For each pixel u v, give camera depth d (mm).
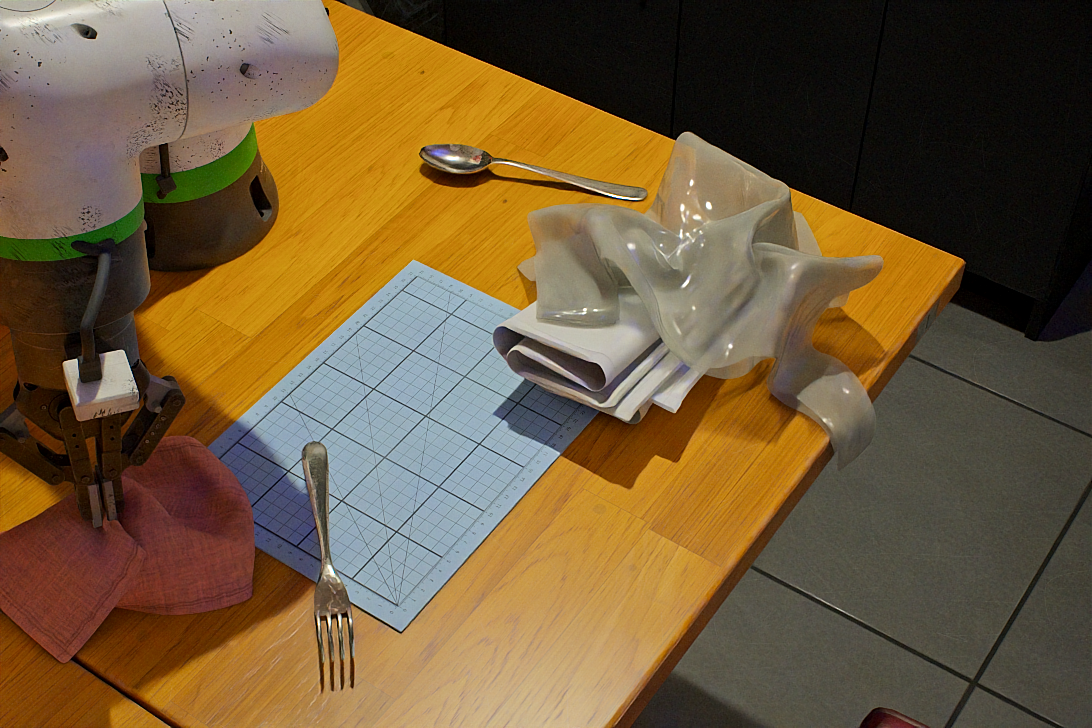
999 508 2121
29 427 1213
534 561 1125
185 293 1315
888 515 2113
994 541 2083
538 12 2491
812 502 2128
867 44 2168
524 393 1234
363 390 1236
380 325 1286
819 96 2270
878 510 2119
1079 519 2108
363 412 1220
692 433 1208
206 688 1054
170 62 905
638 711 1072
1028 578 2042
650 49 2402
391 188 1407
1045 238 2191
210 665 1066
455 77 1521
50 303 940
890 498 2133
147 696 1050
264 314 1298
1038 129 2092
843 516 2112
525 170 1425
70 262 929
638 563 1124
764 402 1230
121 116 902
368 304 1302
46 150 887
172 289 1318
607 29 2428
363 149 1445
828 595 2024
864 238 1361
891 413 2239
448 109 1486
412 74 1524
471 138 1456
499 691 1052
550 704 1045
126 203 939
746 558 1144
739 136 2404
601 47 2458
